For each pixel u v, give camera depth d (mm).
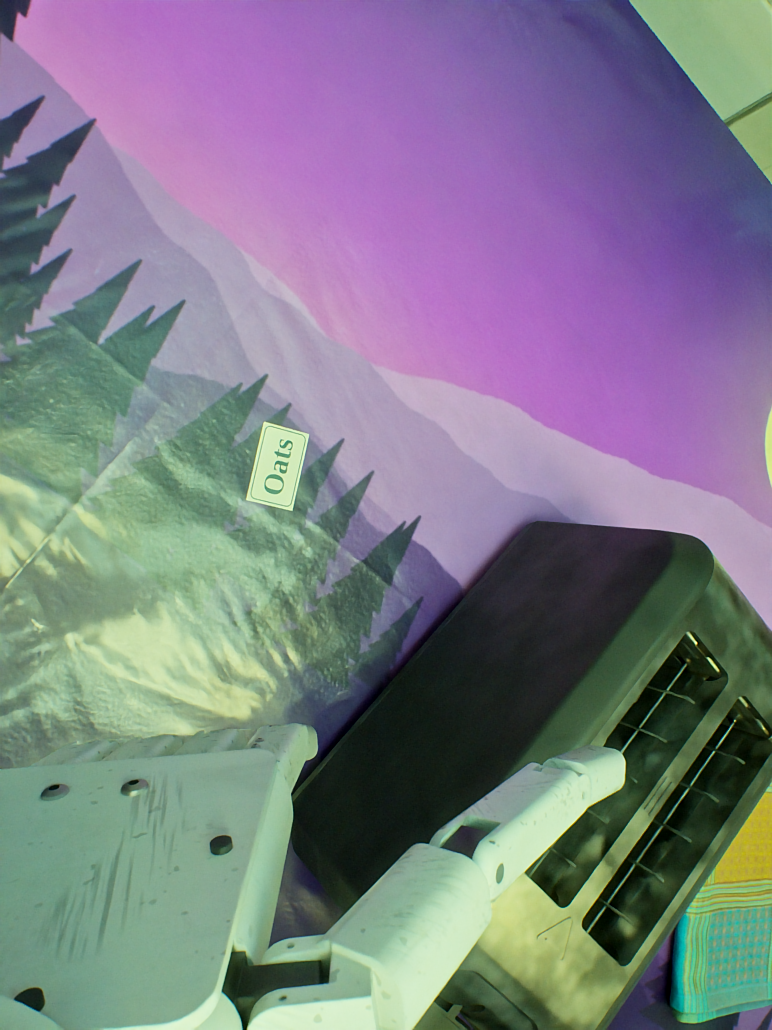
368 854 388
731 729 451
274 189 493
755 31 837
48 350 442
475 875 146
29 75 437
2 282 433
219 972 116
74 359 448
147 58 462
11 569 435
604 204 592
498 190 556
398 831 386
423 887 141
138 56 460
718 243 636
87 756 225
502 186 557
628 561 430
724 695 404
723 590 407
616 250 596
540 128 569
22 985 116
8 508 435
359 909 137
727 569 640
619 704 378
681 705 417
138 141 461
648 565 415
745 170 648
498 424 556
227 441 482
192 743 226
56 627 444
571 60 580
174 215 469
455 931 137
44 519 442
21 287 437
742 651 409
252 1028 120
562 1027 367
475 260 549
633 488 602
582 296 584
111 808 165
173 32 468
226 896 133
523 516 564
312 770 503
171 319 469
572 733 371
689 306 624
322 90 505
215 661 479
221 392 480
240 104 484
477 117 549
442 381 539
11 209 434
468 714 421
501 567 521
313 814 448
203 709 477
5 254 433
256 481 488
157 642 466
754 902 637
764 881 643
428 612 535
